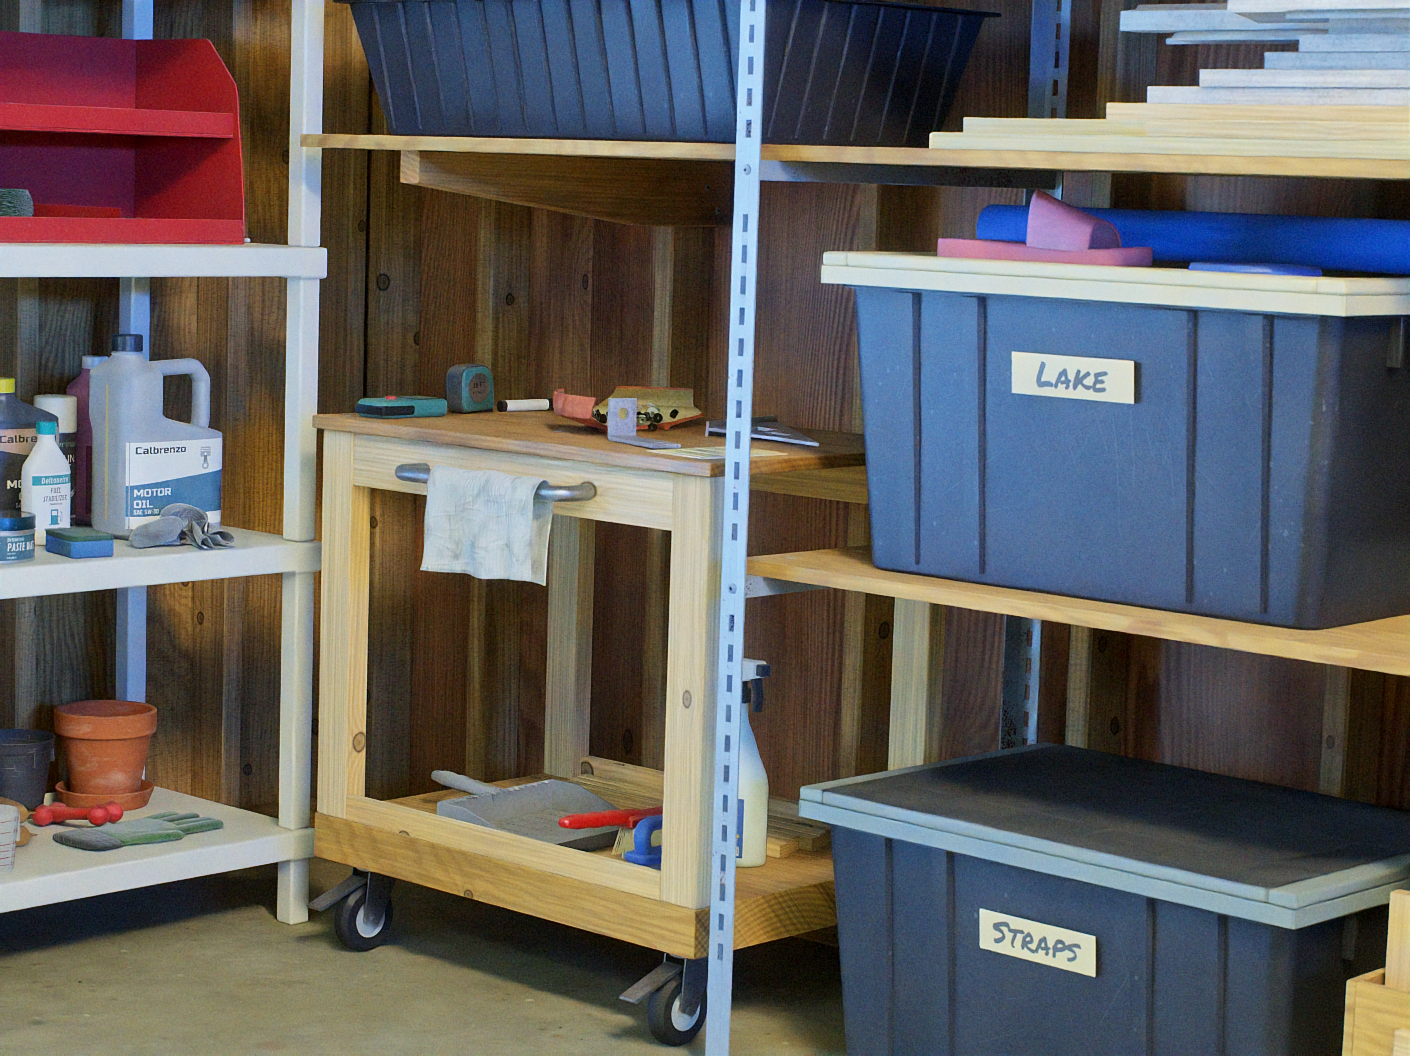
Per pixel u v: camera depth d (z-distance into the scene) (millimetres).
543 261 4949
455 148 4081
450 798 4509
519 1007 4122
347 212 5078
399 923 4556
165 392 4941
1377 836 3601
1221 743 4110
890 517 3676
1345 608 3345
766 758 4683
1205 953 3363
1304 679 4014
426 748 5225
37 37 4450
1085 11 4183
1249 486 3316
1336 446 3267
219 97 4450
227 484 4945
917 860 3655
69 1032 3935
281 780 4513
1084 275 3408
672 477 3854
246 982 4202
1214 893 3328
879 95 3966
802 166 3728
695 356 4690
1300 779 4028
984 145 3477
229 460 4940
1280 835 3591
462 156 4235
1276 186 3993
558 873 4044
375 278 5100
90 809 4402
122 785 4602
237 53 4864
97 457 4409
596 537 4907
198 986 4174
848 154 3611
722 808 3766
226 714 4991
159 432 4394
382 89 4271
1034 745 4074
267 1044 3911
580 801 4406
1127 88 4063
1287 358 3267
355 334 5109
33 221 4165
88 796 4573
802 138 3885
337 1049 3899
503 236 4916
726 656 3744
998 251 3591
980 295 3516
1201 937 3364
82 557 4195
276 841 4473
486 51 4094
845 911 3751
